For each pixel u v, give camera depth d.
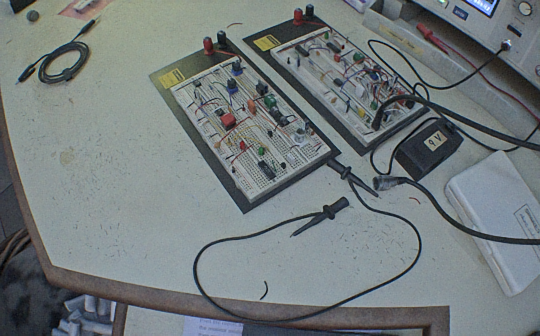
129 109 0.376
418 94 0.386
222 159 0.328
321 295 0.279
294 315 0.272
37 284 0.745
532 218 0.284
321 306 0.274
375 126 0.340
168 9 0.475
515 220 0.284
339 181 0.332
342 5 0.477
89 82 0.401
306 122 0.335
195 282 0.281
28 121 0.372
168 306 0.276
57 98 0.390
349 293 0.280
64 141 0.355
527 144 0.200
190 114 0.354
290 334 0.334
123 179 0.331
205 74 0.383
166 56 0.419
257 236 0.305
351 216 0.314
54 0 0.531
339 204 0.307
